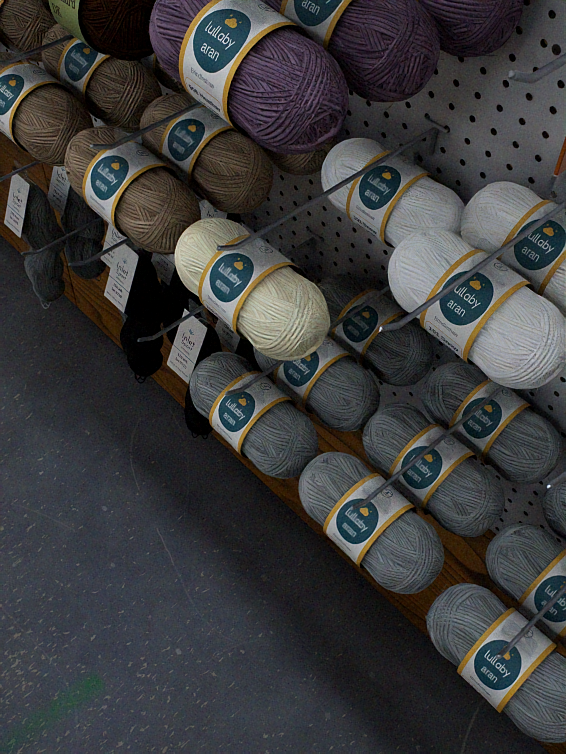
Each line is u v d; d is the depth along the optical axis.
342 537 0.882
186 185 0.870
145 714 1.470
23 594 1.591
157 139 0.930
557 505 0.935
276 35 0.603
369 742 1.450
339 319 0.993
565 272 0.749
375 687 1.504
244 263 0.786
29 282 2.044
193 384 0.984
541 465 0.938
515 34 0.755
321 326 0.781
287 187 1.135
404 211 0.861
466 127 0.853
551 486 0.585
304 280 0.784
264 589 1.605
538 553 0.880
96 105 0.984
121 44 0.707
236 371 0.975
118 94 0.964
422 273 0.733
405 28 0.627
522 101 0.787
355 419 0.977
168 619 1.568
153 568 1.626
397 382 1.035
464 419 0.914
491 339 0.708
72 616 1.568
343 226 1.091
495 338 0.704
